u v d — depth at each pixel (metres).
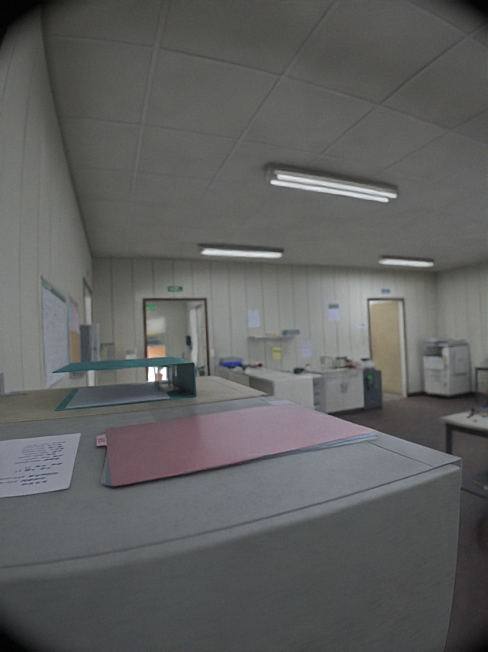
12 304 1.003
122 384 1.027
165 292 5.255
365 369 6.202
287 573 0.230
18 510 0.247
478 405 5.842
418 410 5.841
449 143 2.154
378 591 0.261
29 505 0.257
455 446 3.912
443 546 0.291
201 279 5.476
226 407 0.628
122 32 1.207
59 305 1.905
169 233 3.969
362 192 2.879
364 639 0.256
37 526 0.225
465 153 2.279
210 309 5.505
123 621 0.187
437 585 0.289
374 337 7.987
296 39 1.312
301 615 0.233
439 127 1.965
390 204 3.317
